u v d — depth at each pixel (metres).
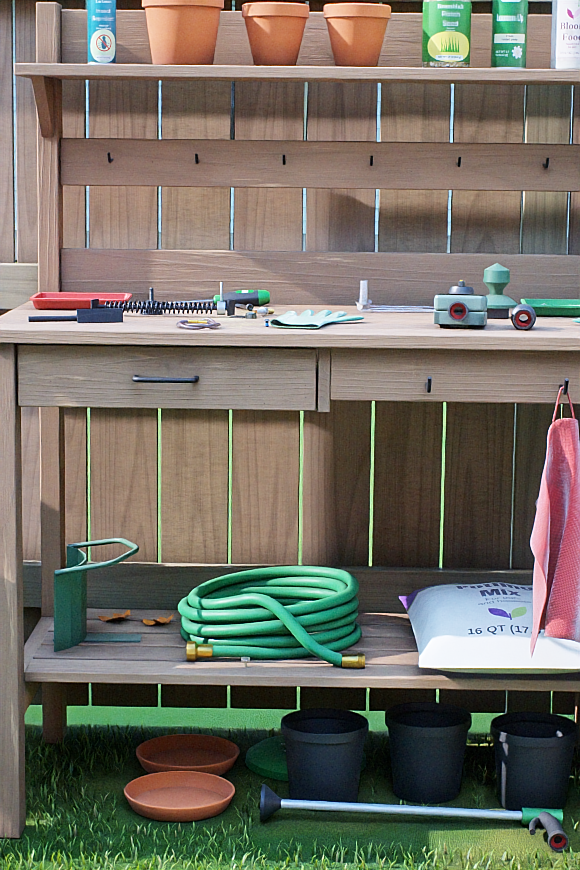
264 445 3.744
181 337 3.050
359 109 3.636
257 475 3.753
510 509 3.753
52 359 3.087
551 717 3.452
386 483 3.749
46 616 3.678
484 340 3.040
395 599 3.745
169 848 3.179
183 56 3.395
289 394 3.088
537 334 3.066
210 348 3.079
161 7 3.379
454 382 3.079
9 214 3.682
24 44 3.629
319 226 3.673
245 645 3.315
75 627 3.372
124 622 3.562
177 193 3.669
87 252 3.585
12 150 3.664
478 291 3.581
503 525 3.758
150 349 3.081
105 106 3.645
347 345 3.046
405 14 3.526
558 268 3.571
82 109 3.646
